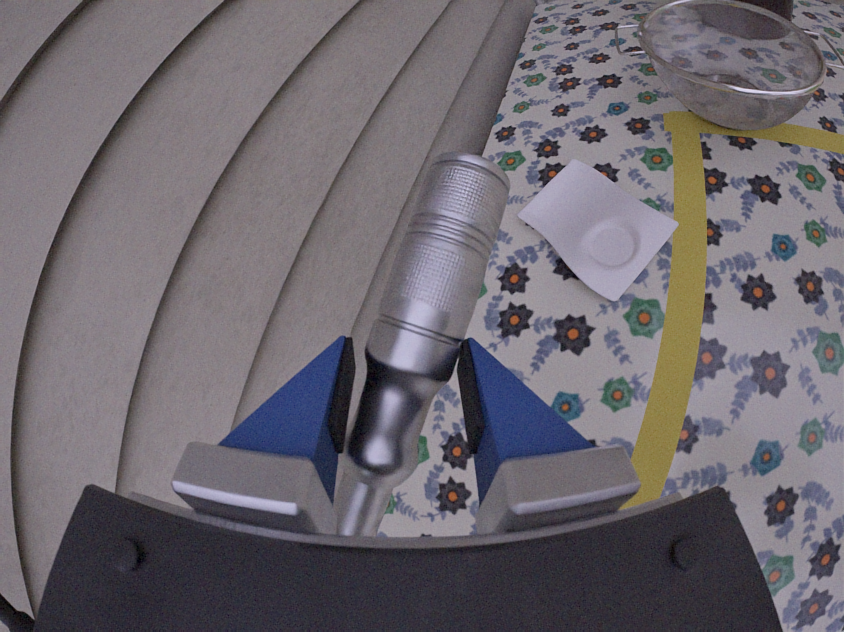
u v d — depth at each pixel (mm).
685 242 273
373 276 423
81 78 126
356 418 89
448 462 338
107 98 149
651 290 282
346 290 383
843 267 152
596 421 272
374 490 85
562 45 478
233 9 206
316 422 66
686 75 210
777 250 207
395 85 386
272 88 259
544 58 490
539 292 352
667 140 313
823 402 143
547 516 50
